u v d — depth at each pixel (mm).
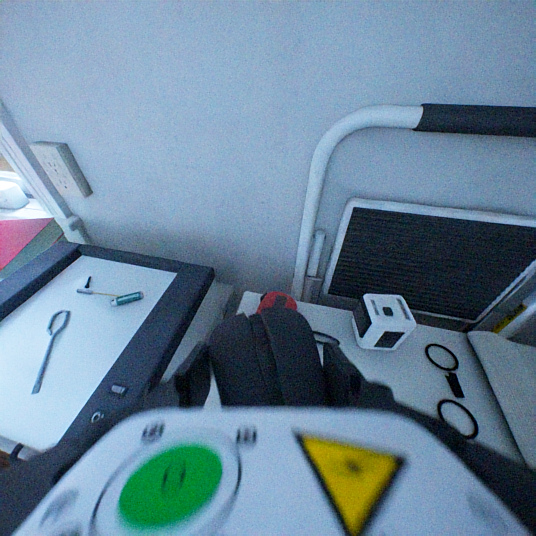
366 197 413
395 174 377
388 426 65
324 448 55
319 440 58
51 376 304
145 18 321
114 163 495
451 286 431
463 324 539
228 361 136
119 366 293
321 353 372
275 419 68
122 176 513
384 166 373
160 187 508
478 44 265
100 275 440
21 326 359
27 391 290
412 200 398
